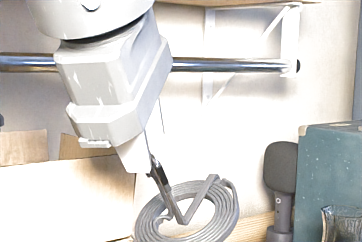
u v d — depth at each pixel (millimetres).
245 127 1231
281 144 1084
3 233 476
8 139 666
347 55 1452
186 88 1105
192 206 509
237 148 1222
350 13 1439
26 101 889
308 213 1033
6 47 858
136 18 363
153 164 457
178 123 1102
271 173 1090
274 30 1256
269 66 952
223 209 503
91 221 531
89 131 388
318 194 1013
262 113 1262
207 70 864
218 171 1192
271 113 1282
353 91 1490
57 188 501
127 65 379
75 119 388
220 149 1188
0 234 474
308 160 1025
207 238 480
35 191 487
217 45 1146
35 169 483
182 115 1107
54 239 508
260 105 1255
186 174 1132
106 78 376
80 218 522
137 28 383
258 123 1257
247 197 1262
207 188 523
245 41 1199
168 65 450
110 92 383
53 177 496
